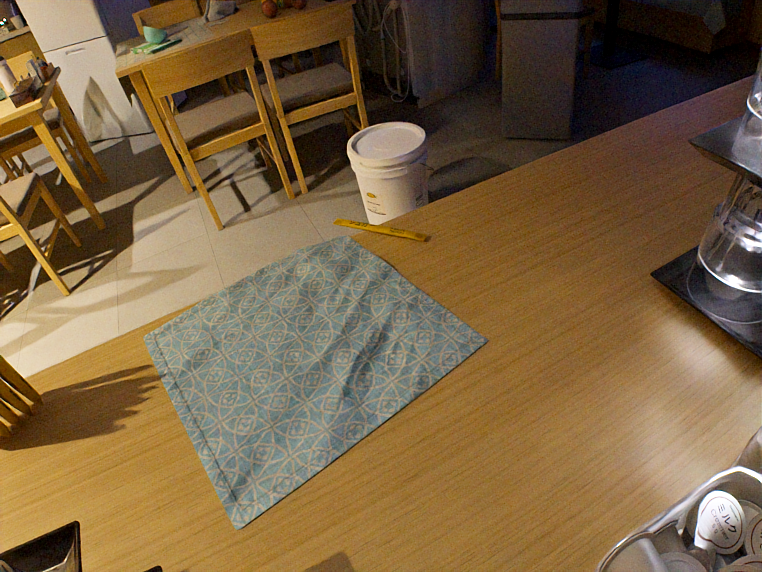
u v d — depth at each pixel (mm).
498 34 2784
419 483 340
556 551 290
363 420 384
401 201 1812
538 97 2179
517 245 516
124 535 336
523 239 521
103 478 375
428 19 2536
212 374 443
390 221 583
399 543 310
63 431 417
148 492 362
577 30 1919
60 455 397
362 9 2678
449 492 331
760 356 351
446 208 586
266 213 2209
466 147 2387
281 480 355
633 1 3131
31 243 1802
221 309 509
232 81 3204
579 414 359
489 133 2464
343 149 2569
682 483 306
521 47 2043
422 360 420
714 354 376
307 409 400
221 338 474
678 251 471
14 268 2215
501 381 393
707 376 363
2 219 1736
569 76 2065
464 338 431
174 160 2339
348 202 2169
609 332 412
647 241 489
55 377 471
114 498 360
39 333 1824
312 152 2601
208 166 2687
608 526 295
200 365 454
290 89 2155
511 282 476
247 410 407
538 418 363
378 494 338
